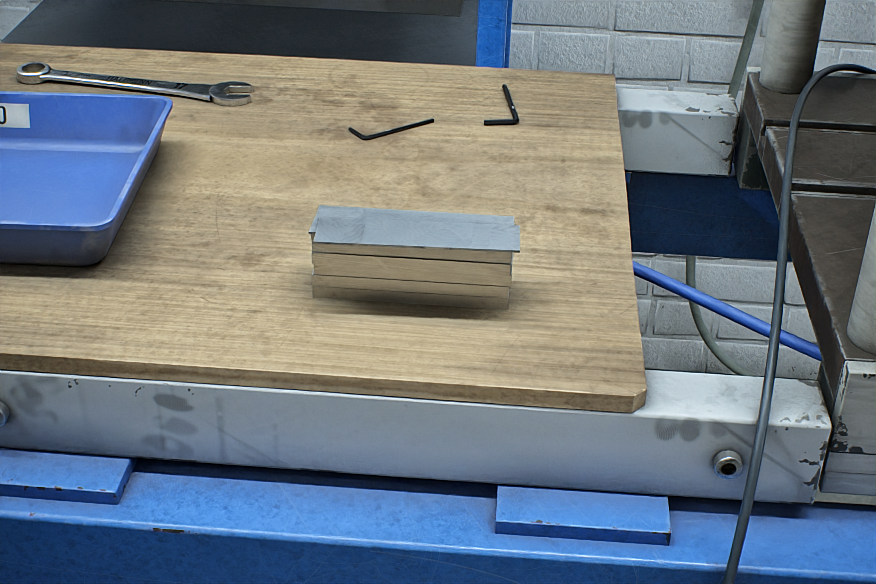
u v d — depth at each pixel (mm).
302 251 832
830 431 710
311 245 838
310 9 1587
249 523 730
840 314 749
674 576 714
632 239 1166
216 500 746
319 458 748
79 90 1046
